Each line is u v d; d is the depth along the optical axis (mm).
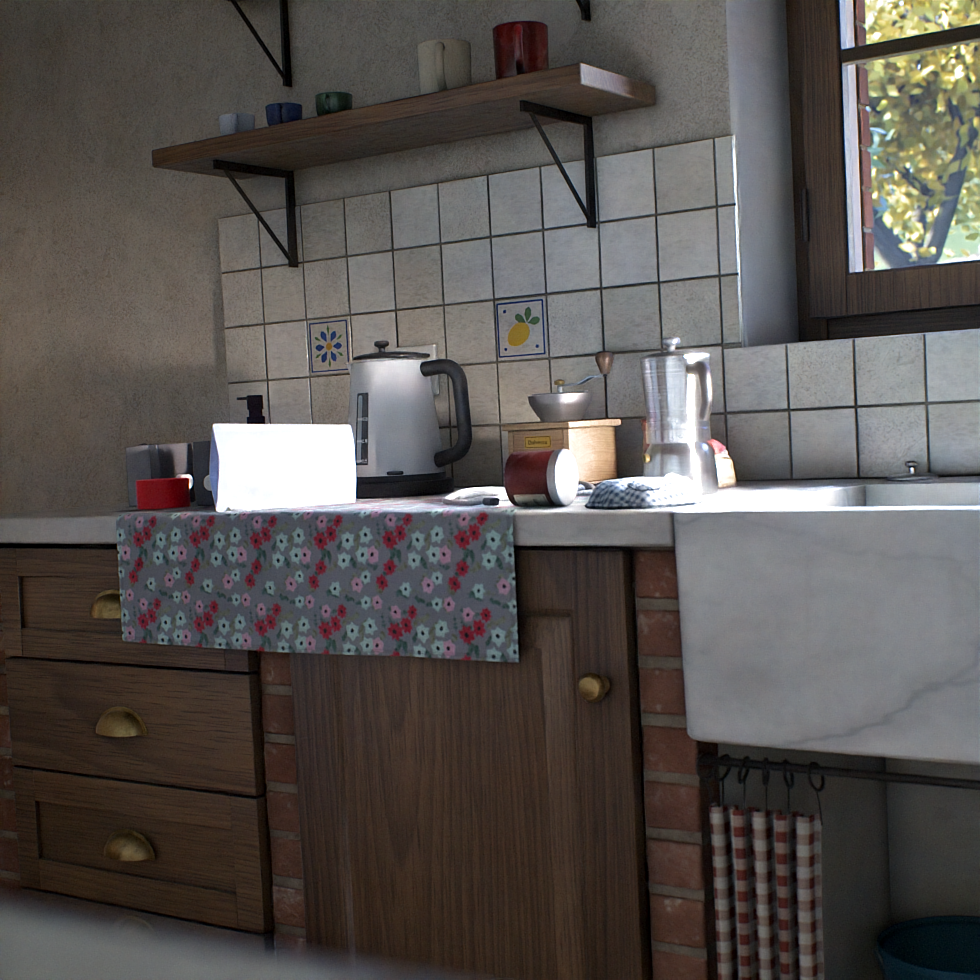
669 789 1760
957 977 1887
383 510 1937
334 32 2707
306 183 2768
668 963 1778
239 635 2075
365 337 2703
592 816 1802
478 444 2582
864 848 2143
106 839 2303
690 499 1768
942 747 1523
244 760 2117
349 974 244
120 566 2200
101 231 3080
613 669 1771
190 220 2938
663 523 1703
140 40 2980
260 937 2124
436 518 1875
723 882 1720
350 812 2025
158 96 2963
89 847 2326
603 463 2302
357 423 2387
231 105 2857
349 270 2713
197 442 2341
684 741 1745
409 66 2620
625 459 2424
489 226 2539
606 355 2246
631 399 2409
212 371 2934
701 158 2312
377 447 2366
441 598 1876
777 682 1617
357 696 1997
